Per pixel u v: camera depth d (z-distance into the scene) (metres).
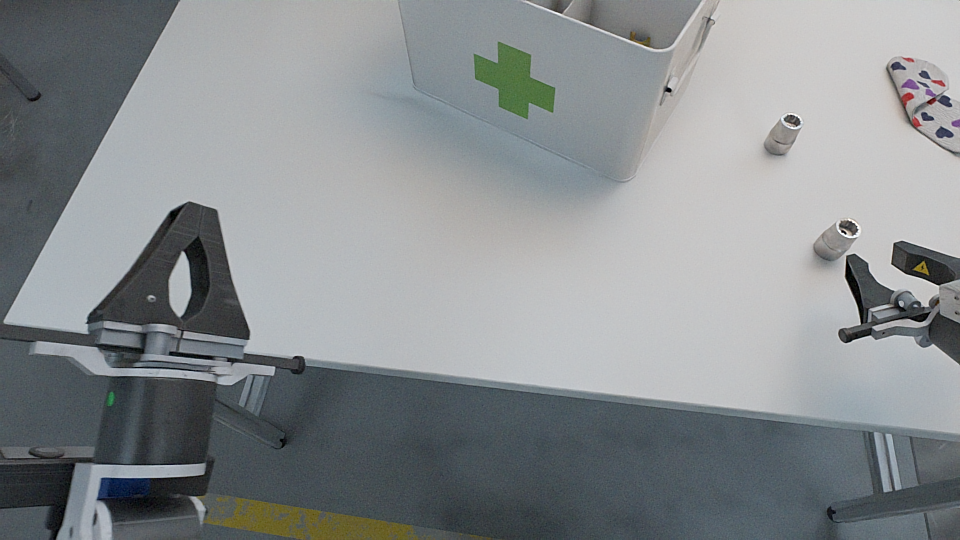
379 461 1.312
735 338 0.595
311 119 0.756
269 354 0.606
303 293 0.637
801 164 0.695
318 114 0.759
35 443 1.357
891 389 0.565
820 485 1.255
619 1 0.725
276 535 1.247
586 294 0.625
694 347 0.592
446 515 1.254
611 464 1.291
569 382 0.580
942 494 0.911
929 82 0.738
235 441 1.344
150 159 0.734
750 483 1.262
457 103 0.746
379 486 1.287
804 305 0.610
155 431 0.305
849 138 0.711
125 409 0.306
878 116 0.725
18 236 1.635
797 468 1.273
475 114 0.743
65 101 1.876
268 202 0.696
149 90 0.791
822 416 0.555
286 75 0.795
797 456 1.285
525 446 1.316
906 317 0.489
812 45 0.787
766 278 0.626
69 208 0.703
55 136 1.807
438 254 0.654
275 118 0.759
